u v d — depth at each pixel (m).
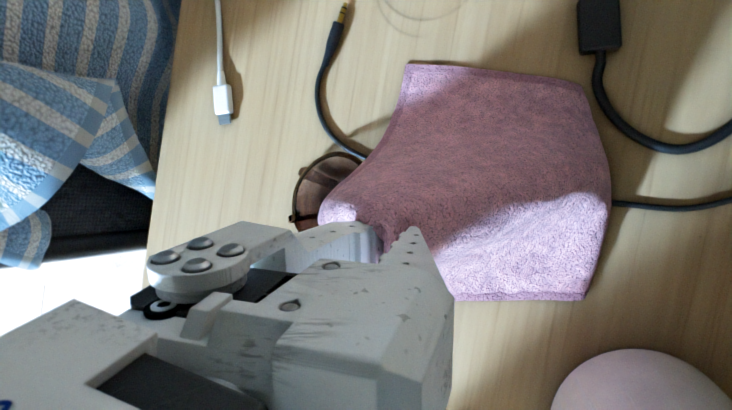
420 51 0.305
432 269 0.129
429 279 0.108
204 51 0.343
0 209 0.281
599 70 0.273
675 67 0.270
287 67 0.327
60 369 0.075
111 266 1.247
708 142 0.262
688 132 0.269
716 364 0.269
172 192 0.352
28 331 0.081
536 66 0.288
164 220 0.355
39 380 0.072
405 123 0.289
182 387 0.080
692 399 0.216
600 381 0.249
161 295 0.106
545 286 0.287
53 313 0.086
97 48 0.332
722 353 0.268
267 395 0.084
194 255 0.112
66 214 0.366
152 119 0.403
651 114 0.274
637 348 0.279
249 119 0.336
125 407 0.070
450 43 0.300
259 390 0.085
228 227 0.131
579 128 0.267
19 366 0.074
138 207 0.427
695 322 0.271
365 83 0.314
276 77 0.330
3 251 0.317
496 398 0.299
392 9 0.309
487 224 0.207
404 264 0.133
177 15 0.387
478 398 0.302
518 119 0.273
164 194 0.354
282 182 0.331
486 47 0.295
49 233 0.347
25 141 0.260
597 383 0.249
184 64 0.347
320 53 0.321
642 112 0.275
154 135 0.409
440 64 0.302
